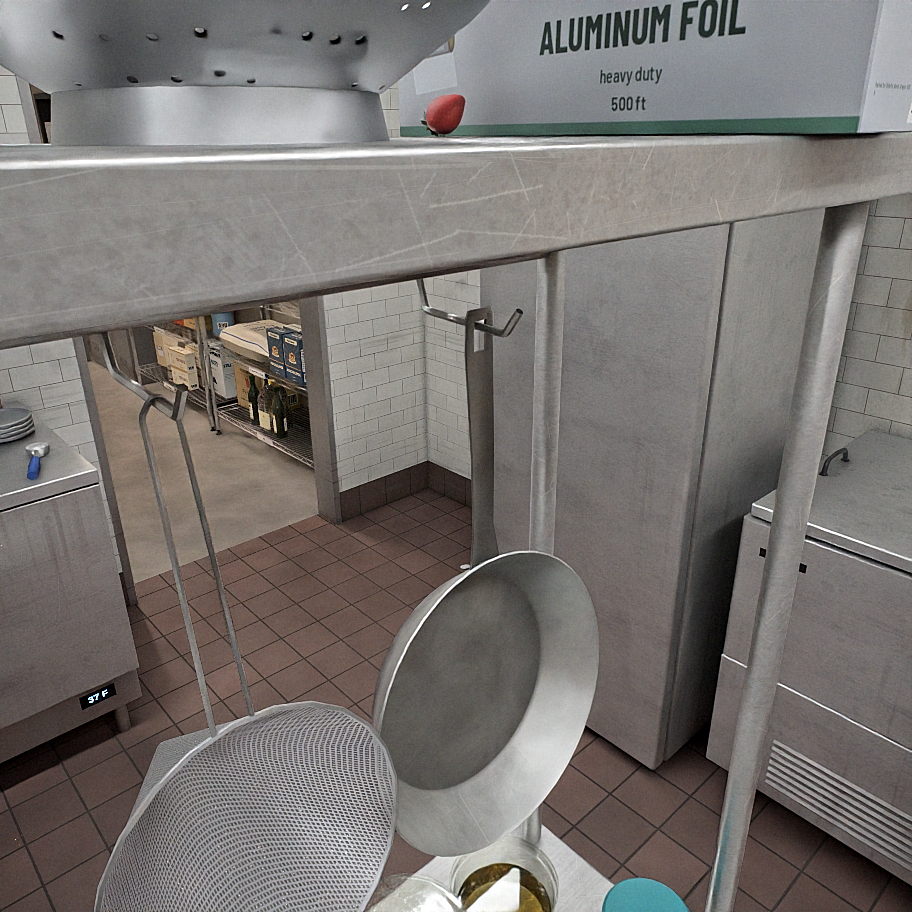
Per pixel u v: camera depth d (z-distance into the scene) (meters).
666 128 0.395
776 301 1.820
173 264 0.167
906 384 2.095
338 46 0.251
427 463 3.894
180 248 0.167
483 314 0.523
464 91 0.492
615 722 2.191
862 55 0.320
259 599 3.018
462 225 0.221
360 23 0.245
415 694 0.624
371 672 2.601
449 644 0.643
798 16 0.334
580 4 0.411
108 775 2.195
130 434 4.709
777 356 1.910
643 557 1.940
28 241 0.147
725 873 0.684
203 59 0.240
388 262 0.207
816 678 1.742
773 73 0.348
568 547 2.138
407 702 0.619
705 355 1.661
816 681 1.744
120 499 3.866
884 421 2.165
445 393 3.630
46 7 0.220
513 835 0.928
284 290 0.188
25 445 2.141
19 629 1.966
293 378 3.816
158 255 0.165
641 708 2.096
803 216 1.790
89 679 2.139
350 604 2.979
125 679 2.272
